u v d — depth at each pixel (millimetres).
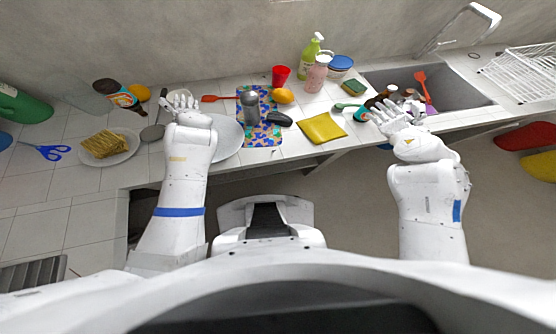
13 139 594
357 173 1399
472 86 757
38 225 469
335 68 692
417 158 312
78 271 423
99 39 518
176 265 239
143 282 91
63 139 597
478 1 651
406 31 718
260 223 515
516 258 1134
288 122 608
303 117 657
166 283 86
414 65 812
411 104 402
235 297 79
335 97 709
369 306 65
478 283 61
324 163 958
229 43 613
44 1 416
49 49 517
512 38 899
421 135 326
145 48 571
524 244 1174
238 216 888
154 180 533
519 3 697
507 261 1126
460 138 1158
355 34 682
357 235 1185
